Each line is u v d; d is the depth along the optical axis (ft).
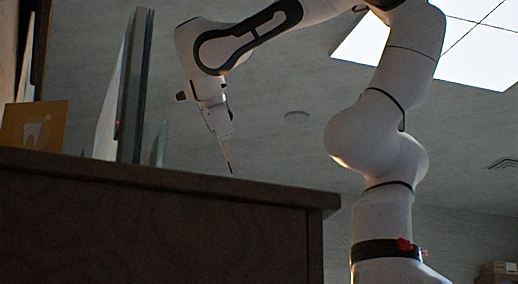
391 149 4.219
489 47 12.729
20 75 5.844
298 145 17.259
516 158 17.693
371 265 3.941
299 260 2.280
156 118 16.001
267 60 13.527
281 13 4.726
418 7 4.330
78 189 2.124
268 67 13.774
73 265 2.035
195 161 18.348
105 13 12.167
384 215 4.054
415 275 3.742
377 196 4.127
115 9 12.050
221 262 2.189
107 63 13.751
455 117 15.657
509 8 11.607
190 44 5.175
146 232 2.144
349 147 4.087
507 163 17.911
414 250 3.955
